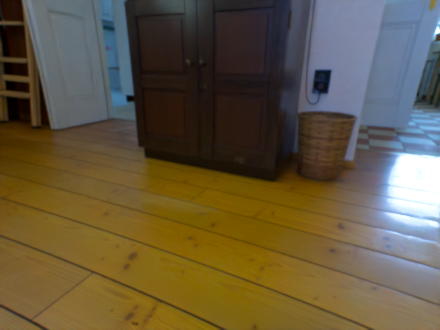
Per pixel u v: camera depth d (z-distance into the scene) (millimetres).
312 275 718
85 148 1762
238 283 685
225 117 1275
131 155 1644
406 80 2407
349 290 677
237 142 1283
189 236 867
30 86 2156
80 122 2390
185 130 1396
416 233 922
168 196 1131
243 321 587
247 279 698
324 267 749
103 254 784
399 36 2360
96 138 2006
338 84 1423
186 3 1206
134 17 1339
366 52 1337
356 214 1025
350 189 1236
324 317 604
